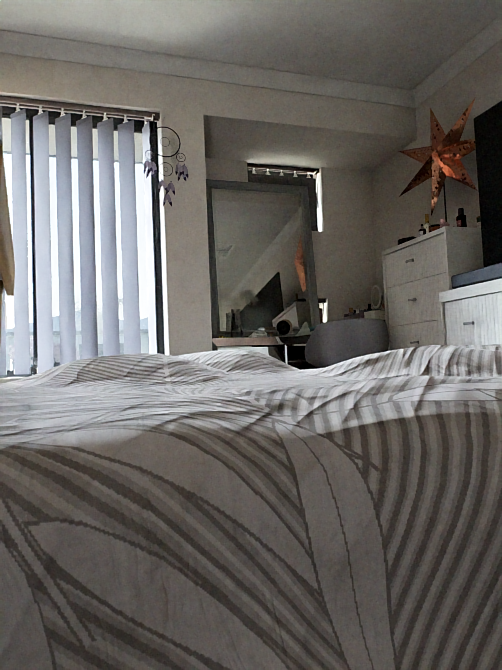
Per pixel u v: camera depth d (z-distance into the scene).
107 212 2.948
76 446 0.318
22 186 2.797
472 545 0.367
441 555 0.361
